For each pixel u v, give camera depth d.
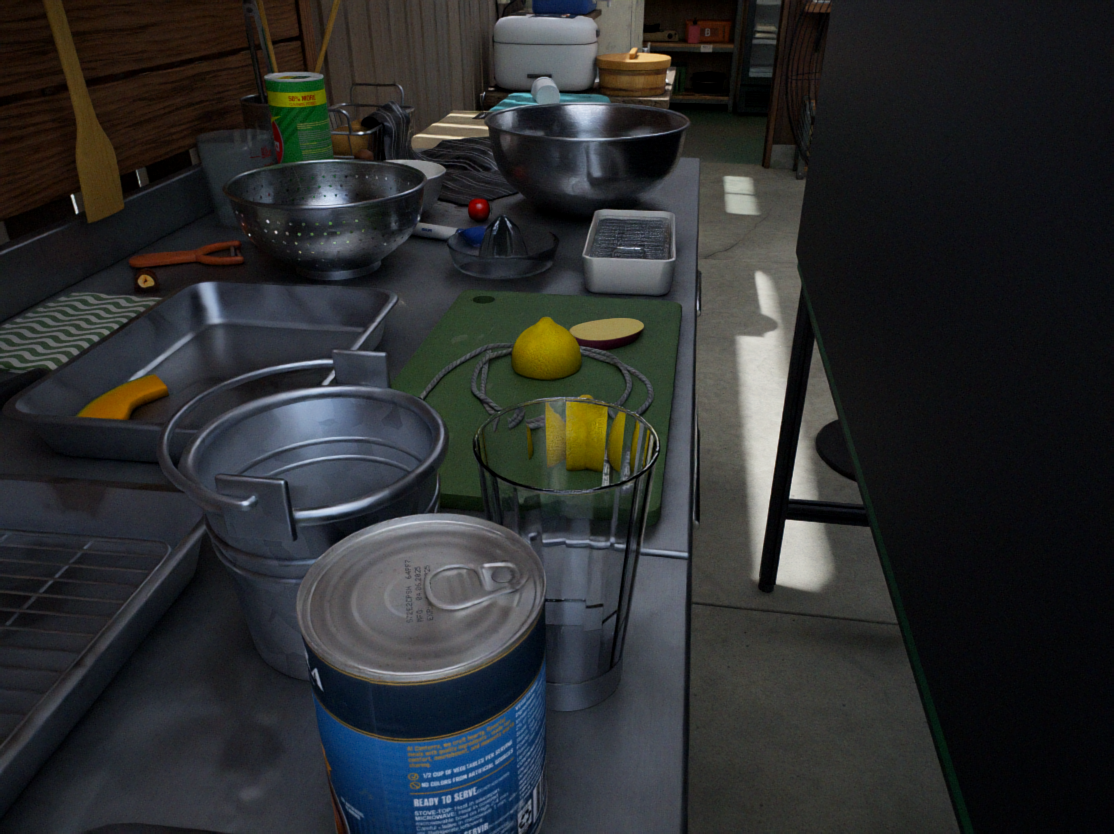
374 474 0.465
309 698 0.404
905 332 0.721
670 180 1.308
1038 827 0.421
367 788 0.296
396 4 1.977
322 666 0.278
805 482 2.116
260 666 0.421
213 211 1.141
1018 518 0.467
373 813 0.301
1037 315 0.462
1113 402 0.377
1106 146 0.402
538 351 0.668
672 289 0.890
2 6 0.812
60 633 0.415
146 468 0.580
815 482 2.117
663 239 0.927
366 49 1.816
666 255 0.879
